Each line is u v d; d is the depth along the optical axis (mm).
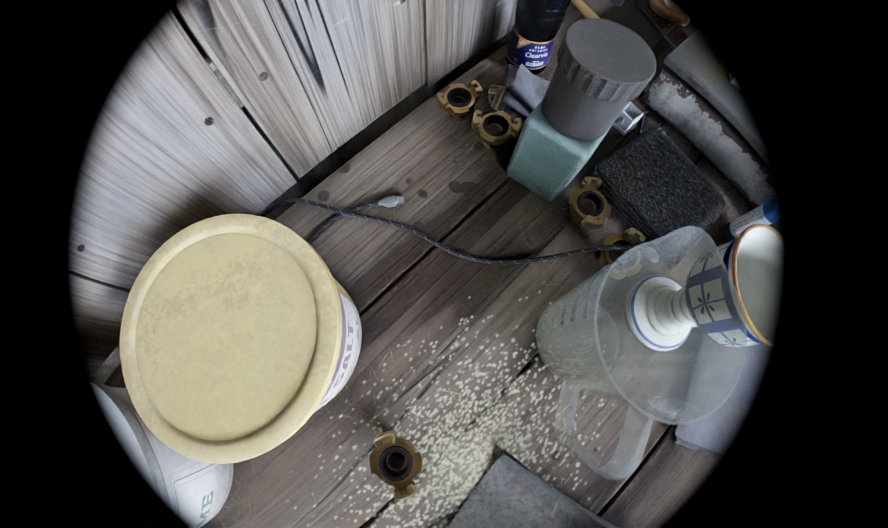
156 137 215
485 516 271
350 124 372
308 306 208
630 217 345
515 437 294
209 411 189
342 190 374
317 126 336
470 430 297
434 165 381
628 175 346
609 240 314
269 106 274
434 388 308
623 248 303
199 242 223
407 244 353
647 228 329
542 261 343
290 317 206
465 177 375
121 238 247
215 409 189
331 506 277
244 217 225
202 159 261
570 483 279
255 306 209
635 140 361
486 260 339
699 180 342
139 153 212
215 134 253
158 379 195
